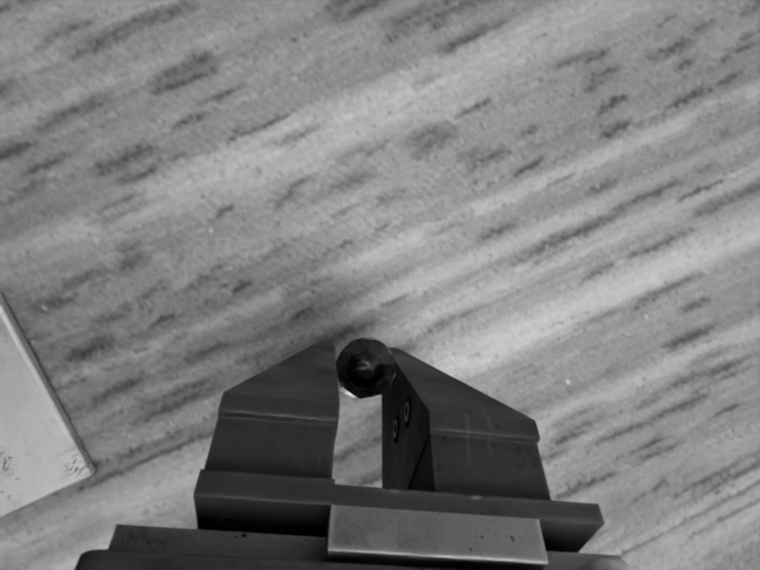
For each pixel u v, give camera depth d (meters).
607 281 0.349
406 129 0.327
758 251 0.358
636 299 0.352
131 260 0.316
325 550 0.097
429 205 0.332
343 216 0.327
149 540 0.093
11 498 0.311
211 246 0.320
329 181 0.325
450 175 0.332
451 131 0.330
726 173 0.352
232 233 0.321
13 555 0.322
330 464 0.108
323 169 0.324
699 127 0.347
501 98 0.332
